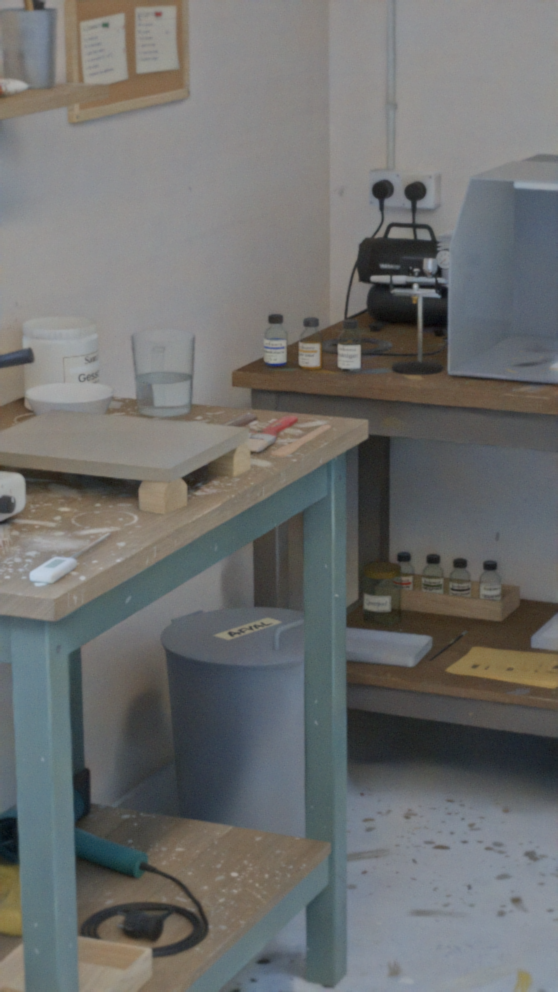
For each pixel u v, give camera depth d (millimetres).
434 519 4932
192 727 4062
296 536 4867
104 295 4028
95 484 3283
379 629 4677
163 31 4110
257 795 4056
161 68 4108
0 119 3338
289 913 3628
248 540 3362
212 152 4349
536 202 4505
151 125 4124
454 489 4899
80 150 3907
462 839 4361
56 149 3835
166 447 3234
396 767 4701
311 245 4796
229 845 3734
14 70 3536
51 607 2799
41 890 2930
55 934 2937
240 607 4651
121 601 3027
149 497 3143
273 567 4442
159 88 4119
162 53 4111
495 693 4330
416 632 4658
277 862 3671
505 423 4206
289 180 4669
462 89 4694
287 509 3476
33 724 2877
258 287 4585
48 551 2977
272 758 4039
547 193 4492
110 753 4209
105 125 3975
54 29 3539
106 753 4195
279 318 4360
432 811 4487
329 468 3594
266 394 4365
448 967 3870
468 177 4731
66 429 3337
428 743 4823
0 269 3714
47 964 2952
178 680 4063
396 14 4711
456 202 4753
